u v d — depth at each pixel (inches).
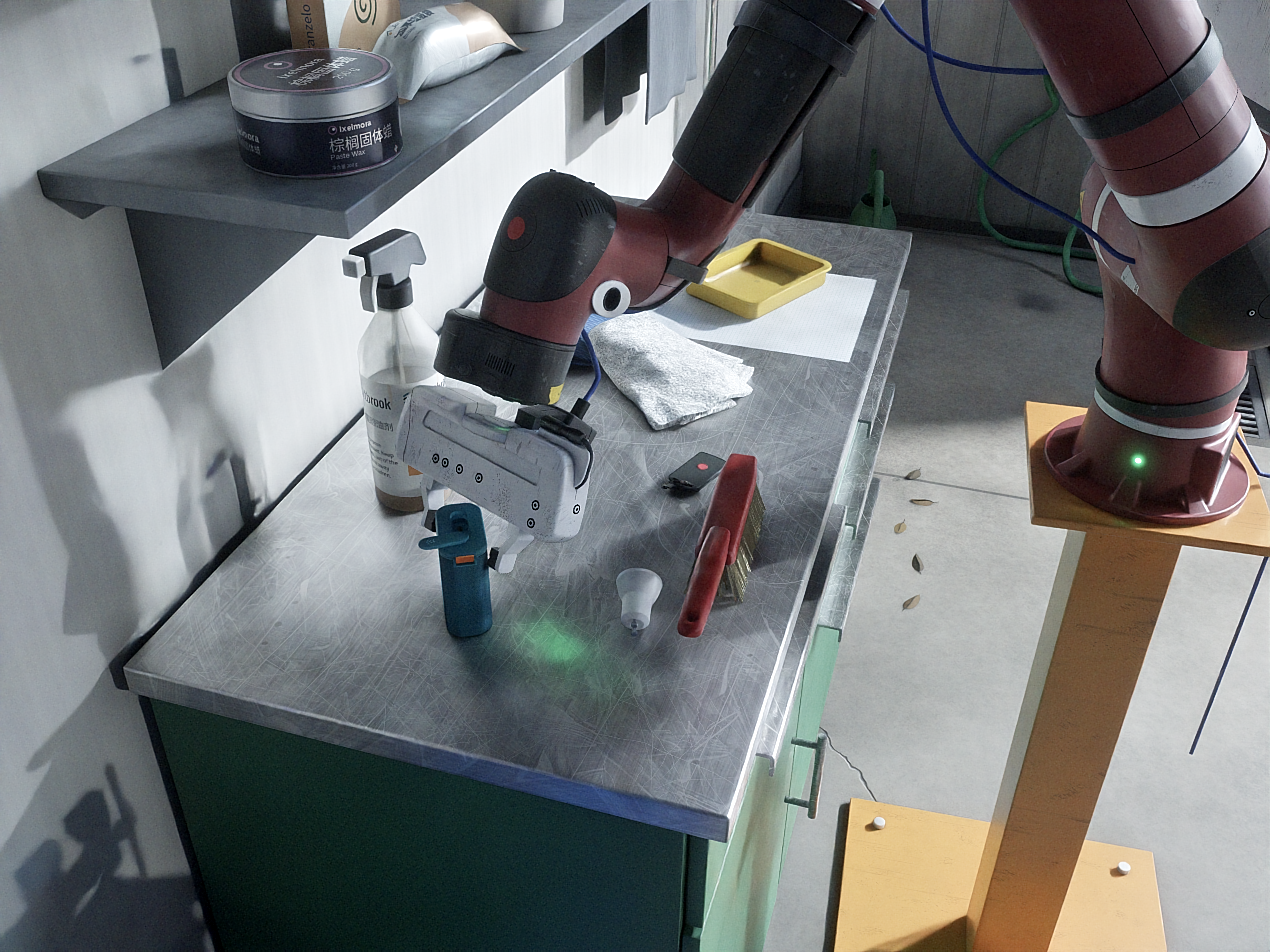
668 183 41.48
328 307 49.89
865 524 70.99
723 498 44.02
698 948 40.25
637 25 77.74
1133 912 73.64
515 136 65.76
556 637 41.38
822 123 158.00
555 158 72.27
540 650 40.84
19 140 32.66
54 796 38.83
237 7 40.65
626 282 39.73
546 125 69.90
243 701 39.00
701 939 40.15
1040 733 59.28
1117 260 42.10
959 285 147.13
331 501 47.83
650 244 39.91
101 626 39.57
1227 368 47.11
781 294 61.49
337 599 42.93
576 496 38.22
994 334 136.68
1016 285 147.25
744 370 56.03
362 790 41.00
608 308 40.12
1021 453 116.49
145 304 38.83
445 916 43.60
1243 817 80.34
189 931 48.12
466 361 38.37
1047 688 57.67
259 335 45.39
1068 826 62.24
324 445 51.62
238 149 34.87
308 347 48.93
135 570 40.76
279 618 42.07
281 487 48.85
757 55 38.42
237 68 33.49
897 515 108.00
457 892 42.56
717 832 35.52
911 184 158.80
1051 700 58.01
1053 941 71.95
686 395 53.30
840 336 59.61
